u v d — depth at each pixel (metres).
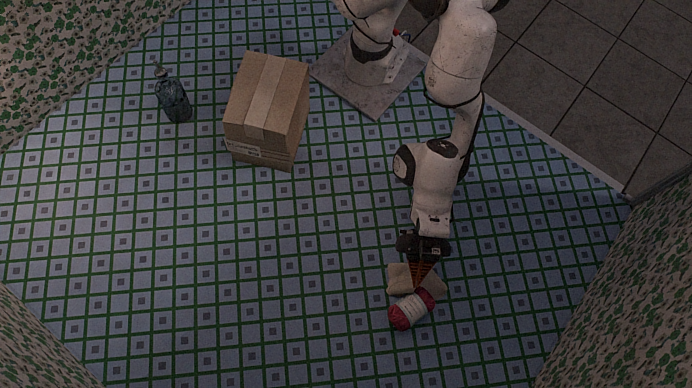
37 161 1.312
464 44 0.851
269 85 1.189
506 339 1.200
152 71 1.446
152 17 1.468
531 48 2.712
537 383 1.136
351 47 1.364
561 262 1.286
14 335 0.944
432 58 0.912
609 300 1.086
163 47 1.483
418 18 2.747
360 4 1.108
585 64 2.691
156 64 1.178
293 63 1.220
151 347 1.144
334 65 1.475
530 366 1.177
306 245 1.265
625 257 1.169
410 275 1.207
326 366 1.151
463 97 0.926
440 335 1.195
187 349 1.147
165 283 1.205
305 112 1.353
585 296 1.237
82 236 1.238
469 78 0.896
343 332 1.184
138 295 1.189
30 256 1.210
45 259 1.210
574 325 1.173
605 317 1.045
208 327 1.170
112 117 1.378
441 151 0.975
